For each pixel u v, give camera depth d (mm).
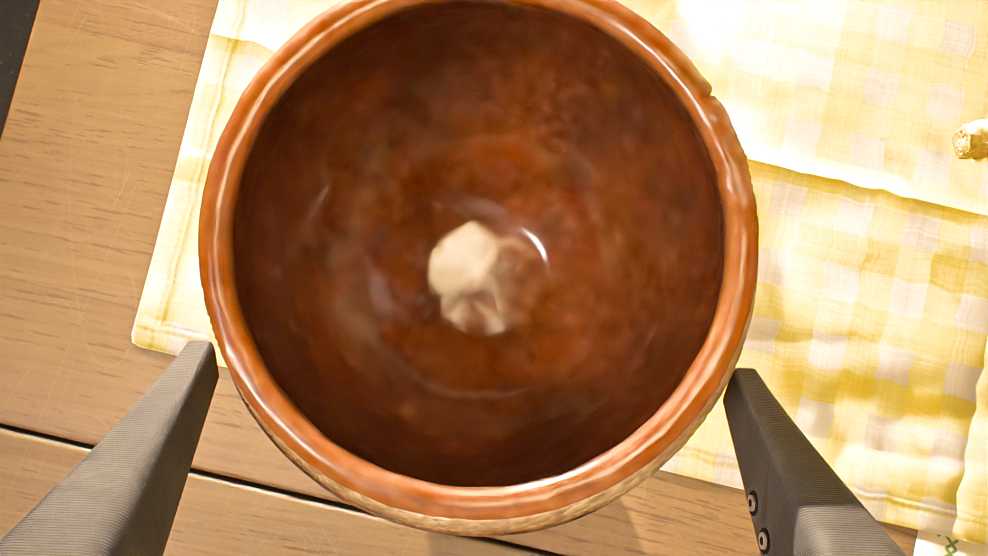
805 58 321
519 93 150
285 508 306
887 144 319
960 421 312
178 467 117
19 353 308
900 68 322
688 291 139
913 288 315
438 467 135
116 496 102
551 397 156
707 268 133
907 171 319
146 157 314
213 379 132
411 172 162
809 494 112
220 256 112
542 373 161
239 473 306
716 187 118
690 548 308
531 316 168
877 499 309
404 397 154
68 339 309
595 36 123
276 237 139
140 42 317
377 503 119
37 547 94
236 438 307
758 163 317
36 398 307
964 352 314
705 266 134
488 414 155
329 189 150
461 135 160
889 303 315
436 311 168
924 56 322
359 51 127
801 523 109
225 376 309
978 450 311
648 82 126
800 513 110
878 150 319
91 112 315
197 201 312
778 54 321
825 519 108
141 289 310
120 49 317
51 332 309
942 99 321
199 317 309
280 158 133
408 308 166
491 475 133
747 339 313
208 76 316
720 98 319
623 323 155
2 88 1082
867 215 317
